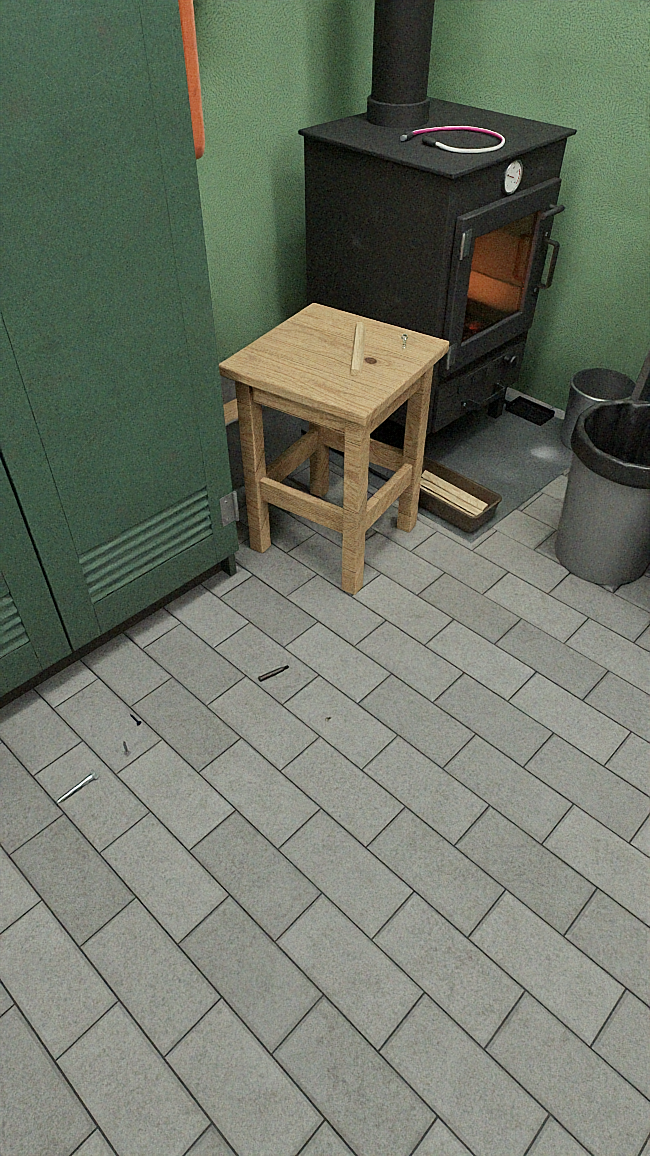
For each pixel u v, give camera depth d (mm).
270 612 1570
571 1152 926
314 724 1369
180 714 1382
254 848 1198
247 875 1167
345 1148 927
